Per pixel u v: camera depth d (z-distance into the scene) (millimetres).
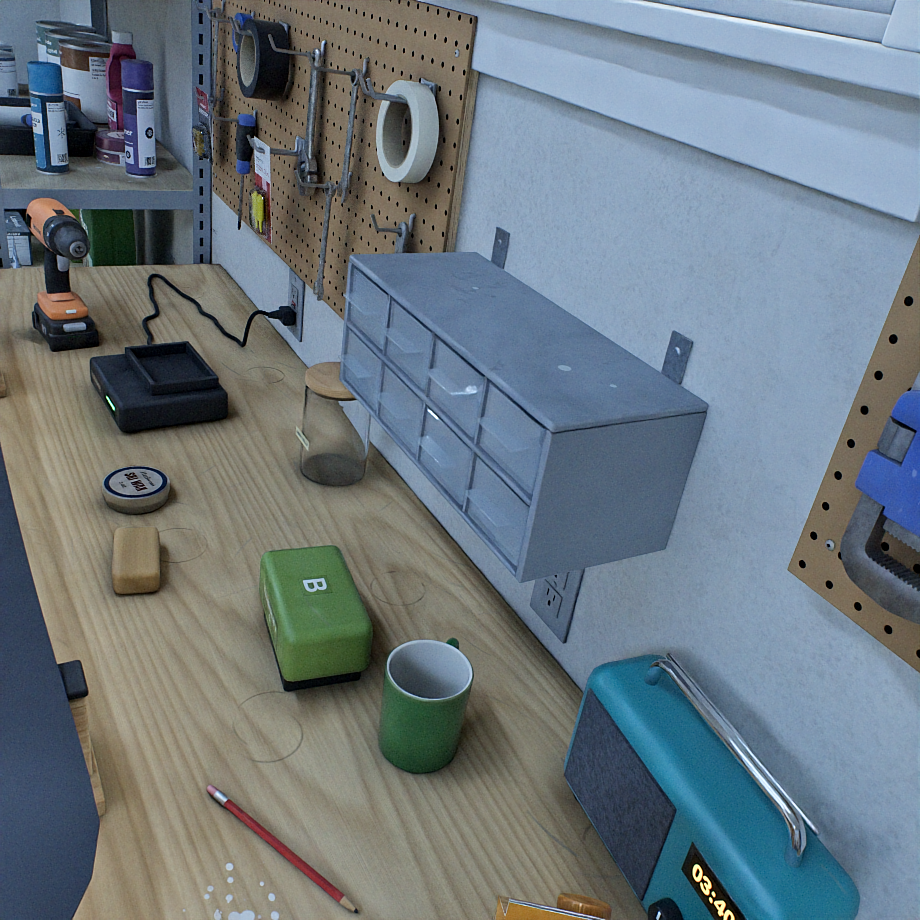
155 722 845
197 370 1393
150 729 837
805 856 625
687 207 742
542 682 965
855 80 547
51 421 1296
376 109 1169
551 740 894
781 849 627
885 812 650
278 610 886
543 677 972
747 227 690
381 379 937
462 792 824
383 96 1009
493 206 997
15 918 574
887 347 575
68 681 716
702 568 782
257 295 1791
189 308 1736
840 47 552
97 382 1357
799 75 614
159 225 2483
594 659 941
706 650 791
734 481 736
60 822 616
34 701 683
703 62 686
